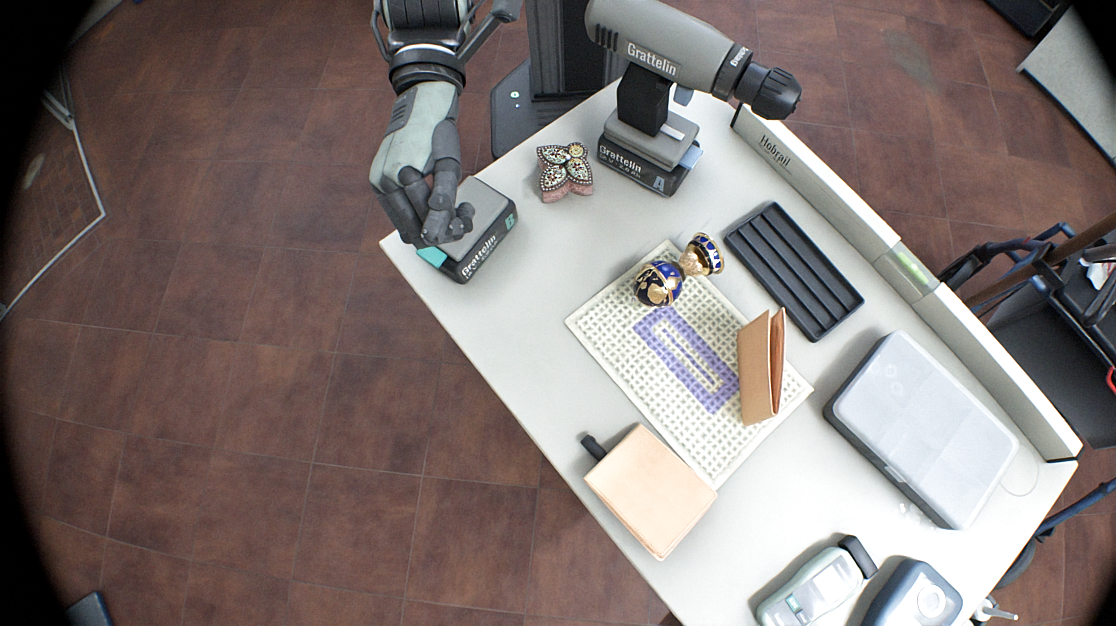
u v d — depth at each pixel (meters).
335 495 1.288
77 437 1.314
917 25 1.783
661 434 0.568
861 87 1.682
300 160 1.578
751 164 0.674
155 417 1.338
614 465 0.536
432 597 1.221
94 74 1.721
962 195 1.563
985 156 1.611
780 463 0.563
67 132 1.640
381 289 1.452
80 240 1.501
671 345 0.598
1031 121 1.666
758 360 0.526
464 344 0.600
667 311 0.610
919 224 1.528
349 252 1.485
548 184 0.628
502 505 1.286
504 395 0.583
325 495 1.287
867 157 1.596
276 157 1.583
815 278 0.624
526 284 0.622
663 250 0.633
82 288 1.450
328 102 1.645
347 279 1.460
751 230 0.642
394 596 1.220
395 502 1.285
